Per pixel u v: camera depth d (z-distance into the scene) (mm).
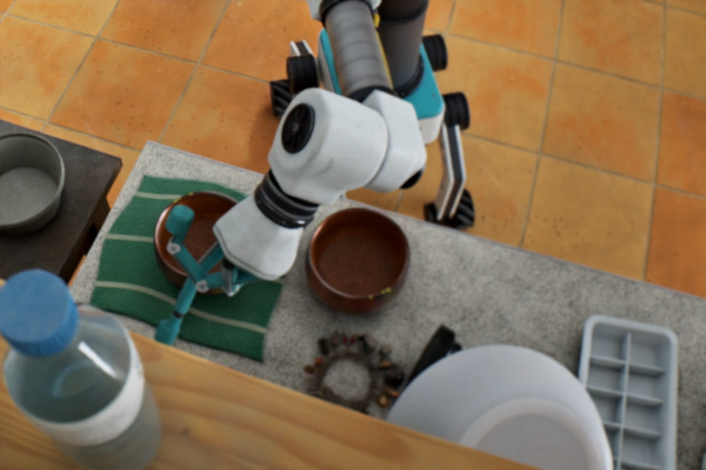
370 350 909
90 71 2439
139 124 2287
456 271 956
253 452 463
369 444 451
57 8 2625
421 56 1756
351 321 947
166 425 485
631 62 2074
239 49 2385
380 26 1559
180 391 497
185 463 467
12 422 504
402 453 442
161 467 468
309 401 476
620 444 751
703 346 814
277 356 939
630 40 2119
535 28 2219
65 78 2440
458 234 986
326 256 991
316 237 973
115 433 397
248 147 2173
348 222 988
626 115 1978
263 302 982
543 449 501
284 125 748
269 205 749
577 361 846
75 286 1051
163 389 500
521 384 531
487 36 2237
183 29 2472
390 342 919
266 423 473
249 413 479
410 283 960
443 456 435
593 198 1858
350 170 711
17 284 339
